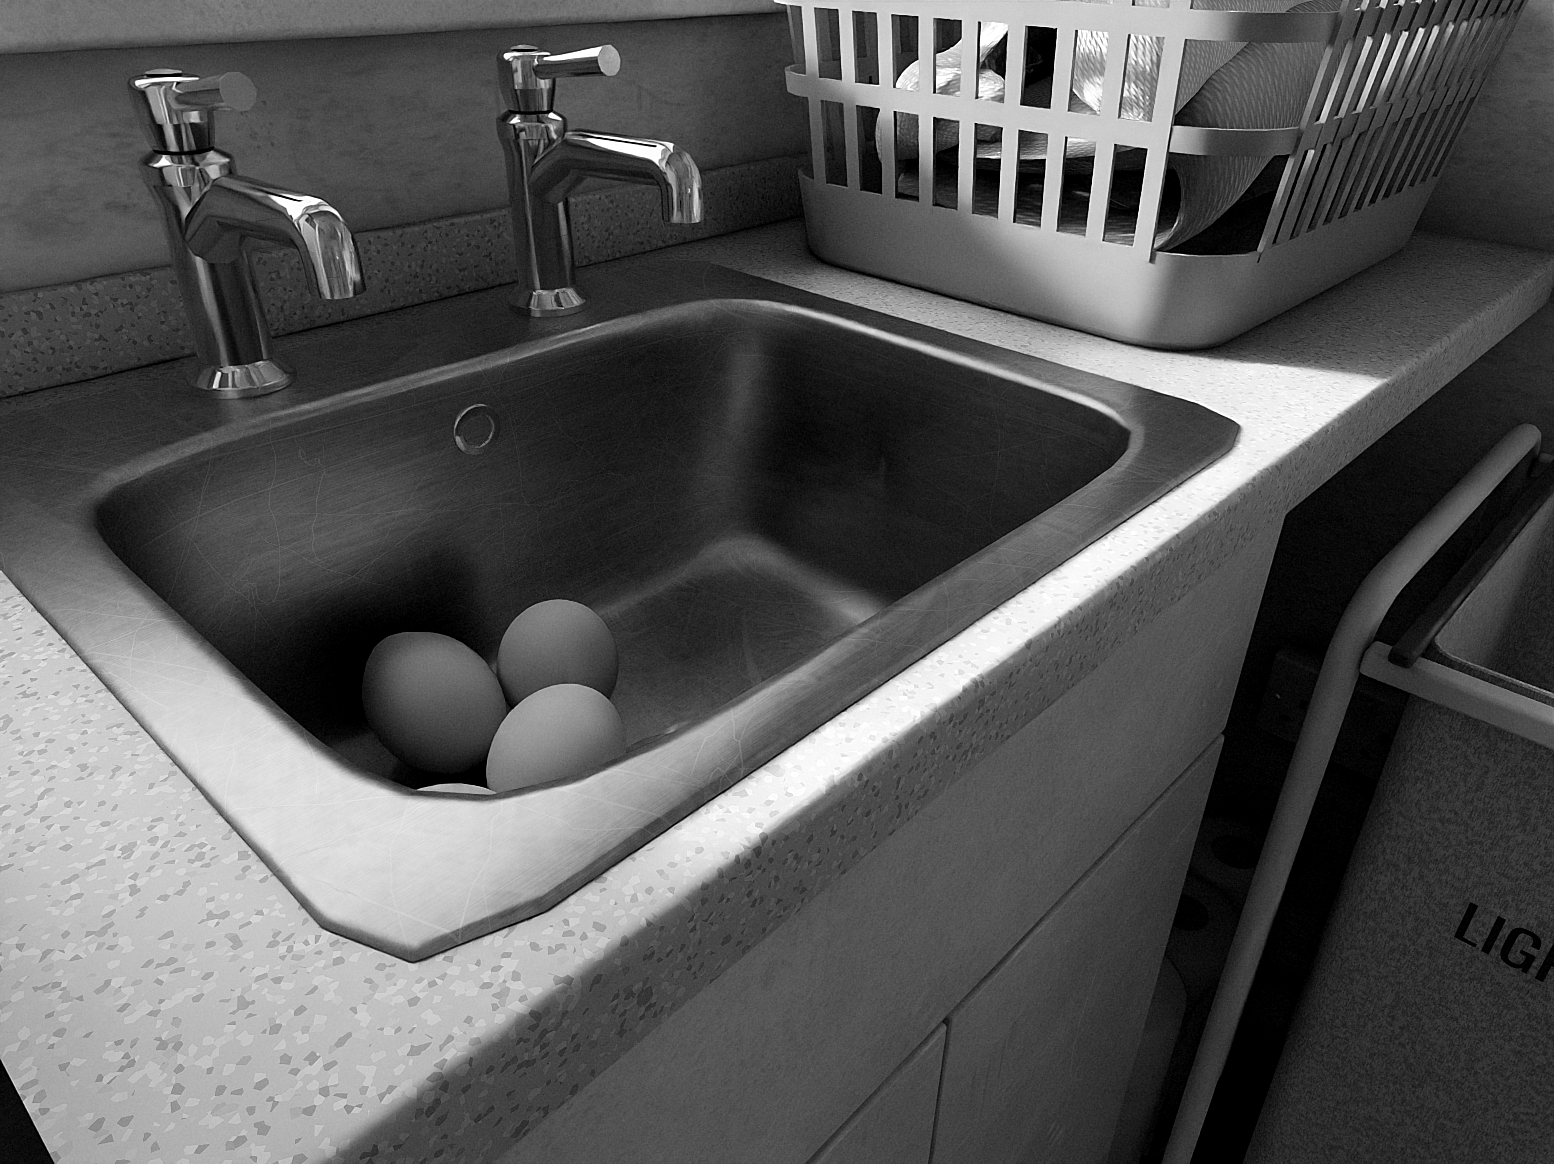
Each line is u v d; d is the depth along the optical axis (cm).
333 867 26.7
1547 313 82.1
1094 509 43.7
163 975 24.3
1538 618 83.3
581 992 24.6
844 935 37.2
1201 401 54.5
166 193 47.4
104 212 52.9
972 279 66.3
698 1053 32.8
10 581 38.2
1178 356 60.1
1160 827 62.7
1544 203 79.9
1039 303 63.9
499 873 26.7
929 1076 49.0
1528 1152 67.6
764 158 82.7
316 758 30.1
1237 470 47.7
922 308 66.7
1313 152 56.1
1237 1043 124.9
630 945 25.5
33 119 49.7
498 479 60.2
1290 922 117.8
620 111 71.9
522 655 55.6
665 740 31.1
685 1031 31.7
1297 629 104.8
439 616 60.4
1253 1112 117.8
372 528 55.6
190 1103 21.8
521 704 52.7
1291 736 106.1
